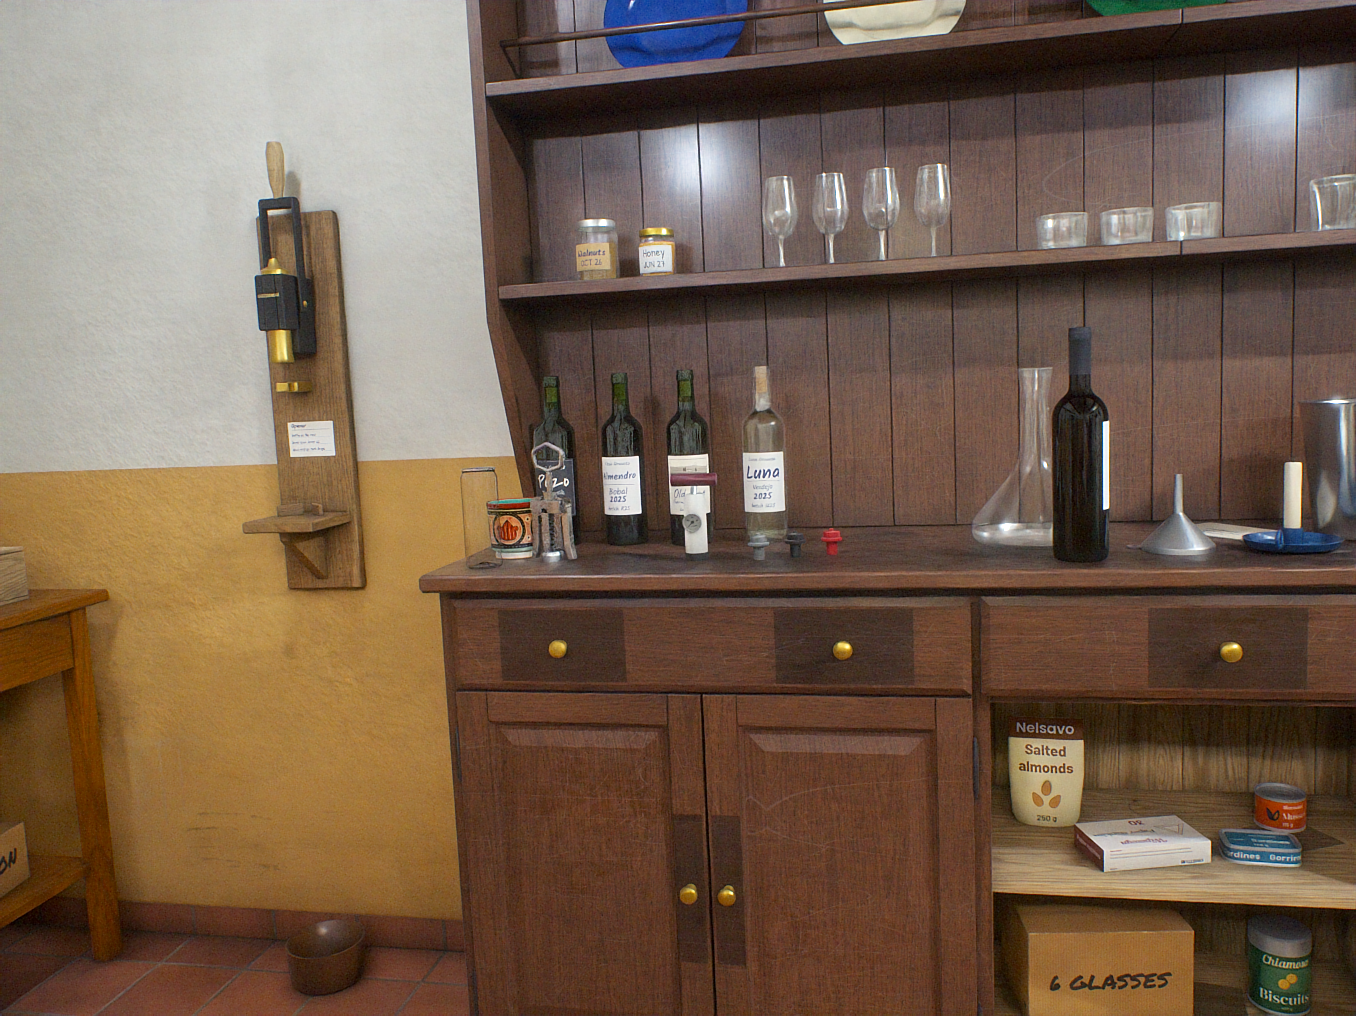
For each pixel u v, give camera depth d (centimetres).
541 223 201.3
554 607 163.1
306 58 210.0
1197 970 187.9
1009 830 177.6
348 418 215.0
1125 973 170.4
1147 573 143.7
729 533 195.5
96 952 229.1
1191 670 146.0
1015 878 160.8
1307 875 157.6
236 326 219.8
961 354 189.3
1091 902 179.4
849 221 190.3
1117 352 184.2
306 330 210.3
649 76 175.7
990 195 185.2
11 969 227.8
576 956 169.5
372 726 224.5
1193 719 189.3
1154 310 182.2
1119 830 167.4
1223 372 181.3
